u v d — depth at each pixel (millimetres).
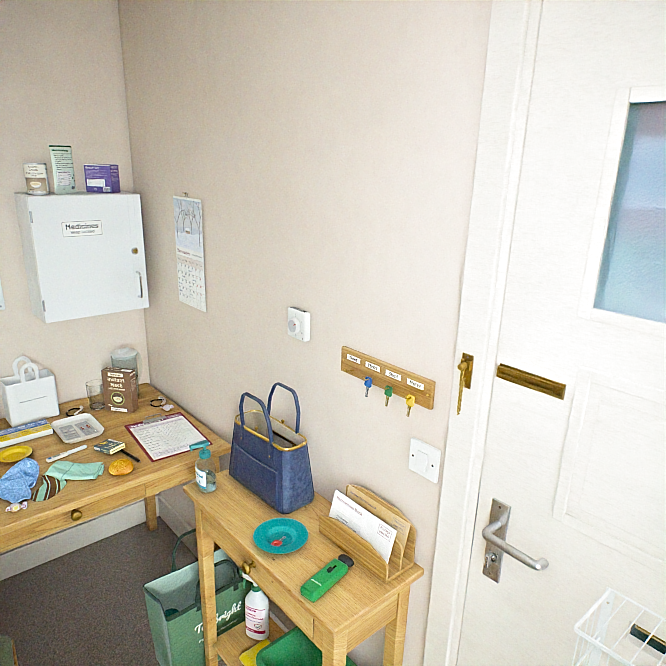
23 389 2108
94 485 1767
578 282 962
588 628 1076
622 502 970
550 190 968
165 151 2033
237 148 1675
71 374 2344
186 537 2573
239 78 1599
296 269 1566
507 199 1032
